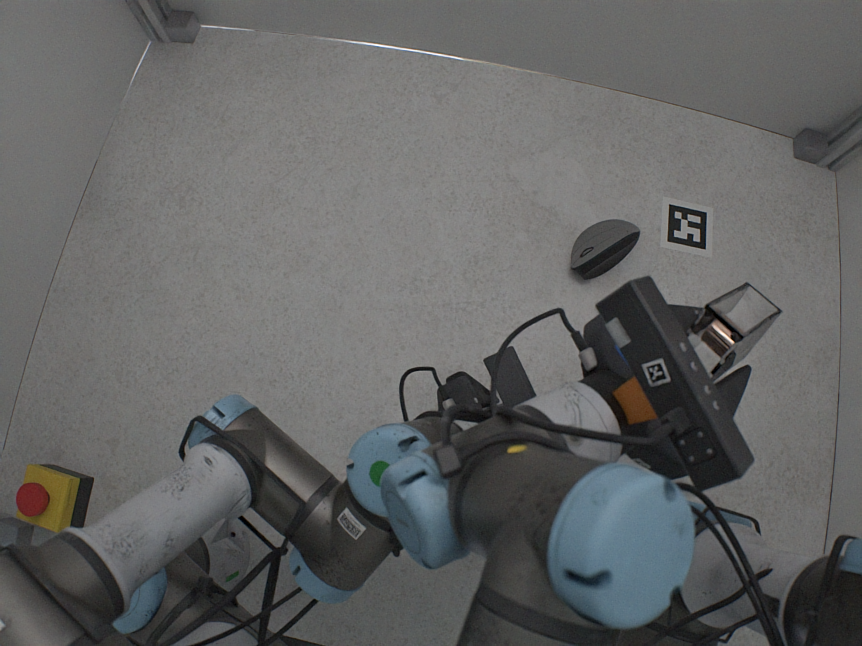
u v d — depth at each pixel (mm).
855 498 584
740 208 718
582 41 681
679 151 737
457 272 694
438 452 263
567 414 313
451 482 270
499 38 711
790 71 623
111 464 637
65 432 645
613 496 188
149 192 719
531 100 752
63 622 228
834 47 560
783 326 681
